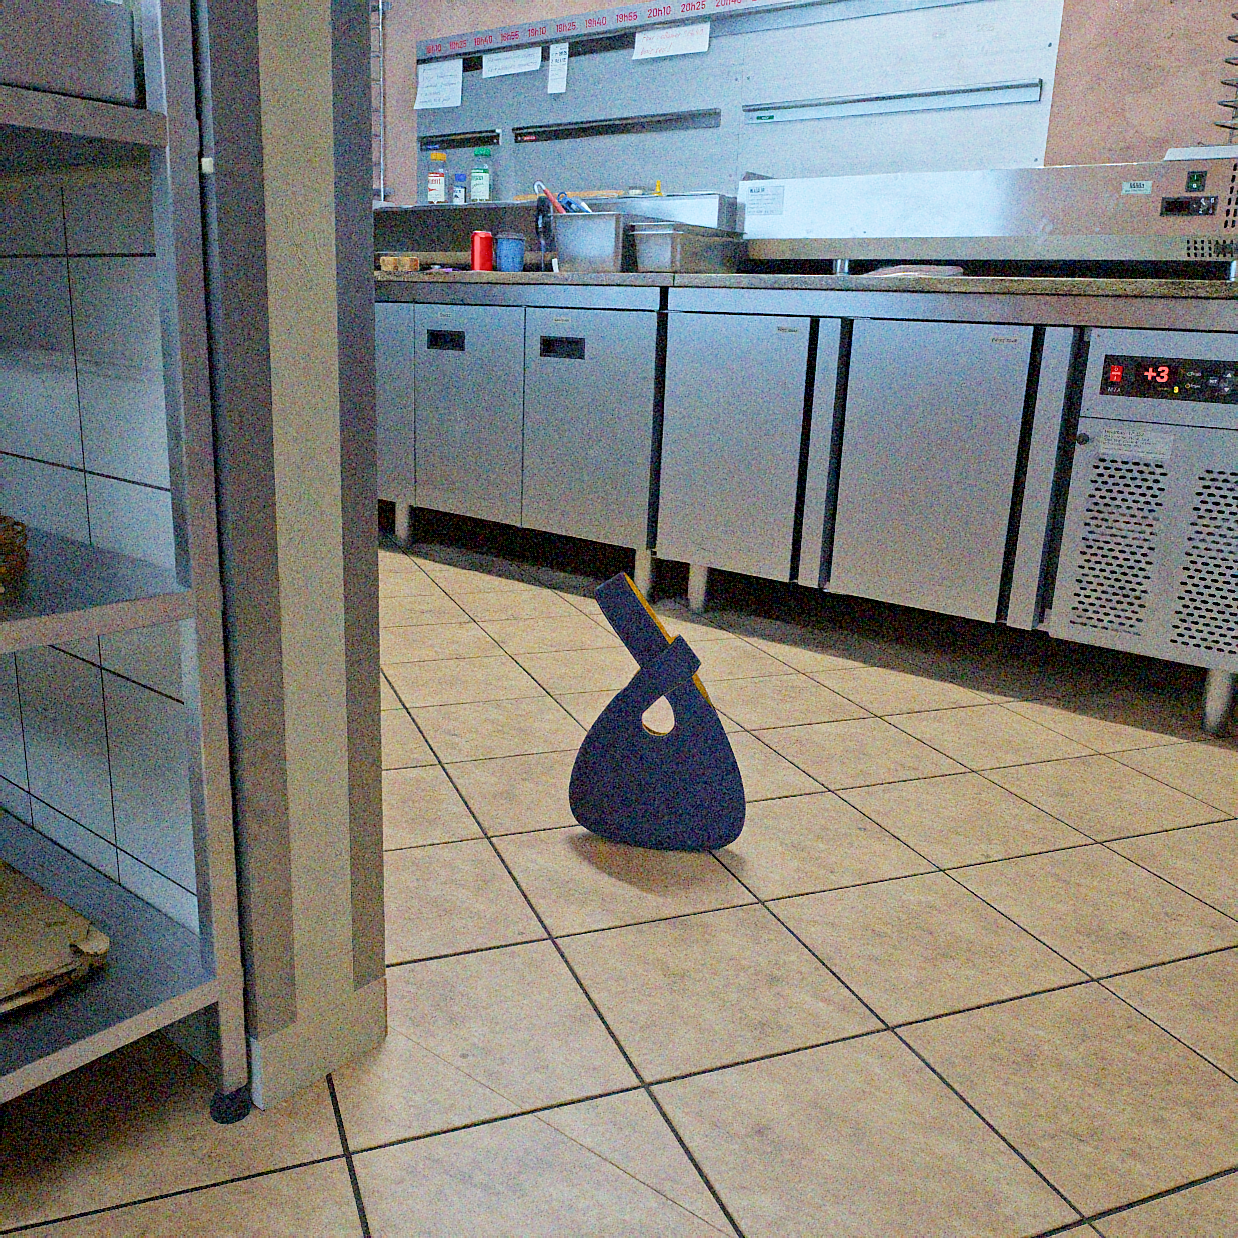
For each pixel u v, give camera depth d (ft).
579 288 9.797
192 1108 3.620
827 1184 3.413
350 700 3.565
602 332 9.711
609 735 5.442
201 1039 3.794
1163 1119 3.758
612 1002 4.285
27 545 3.558
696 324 9.101
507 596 10.429
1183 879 5.462
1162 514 7.171
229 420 3.040
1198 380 6.894
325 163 3.120
